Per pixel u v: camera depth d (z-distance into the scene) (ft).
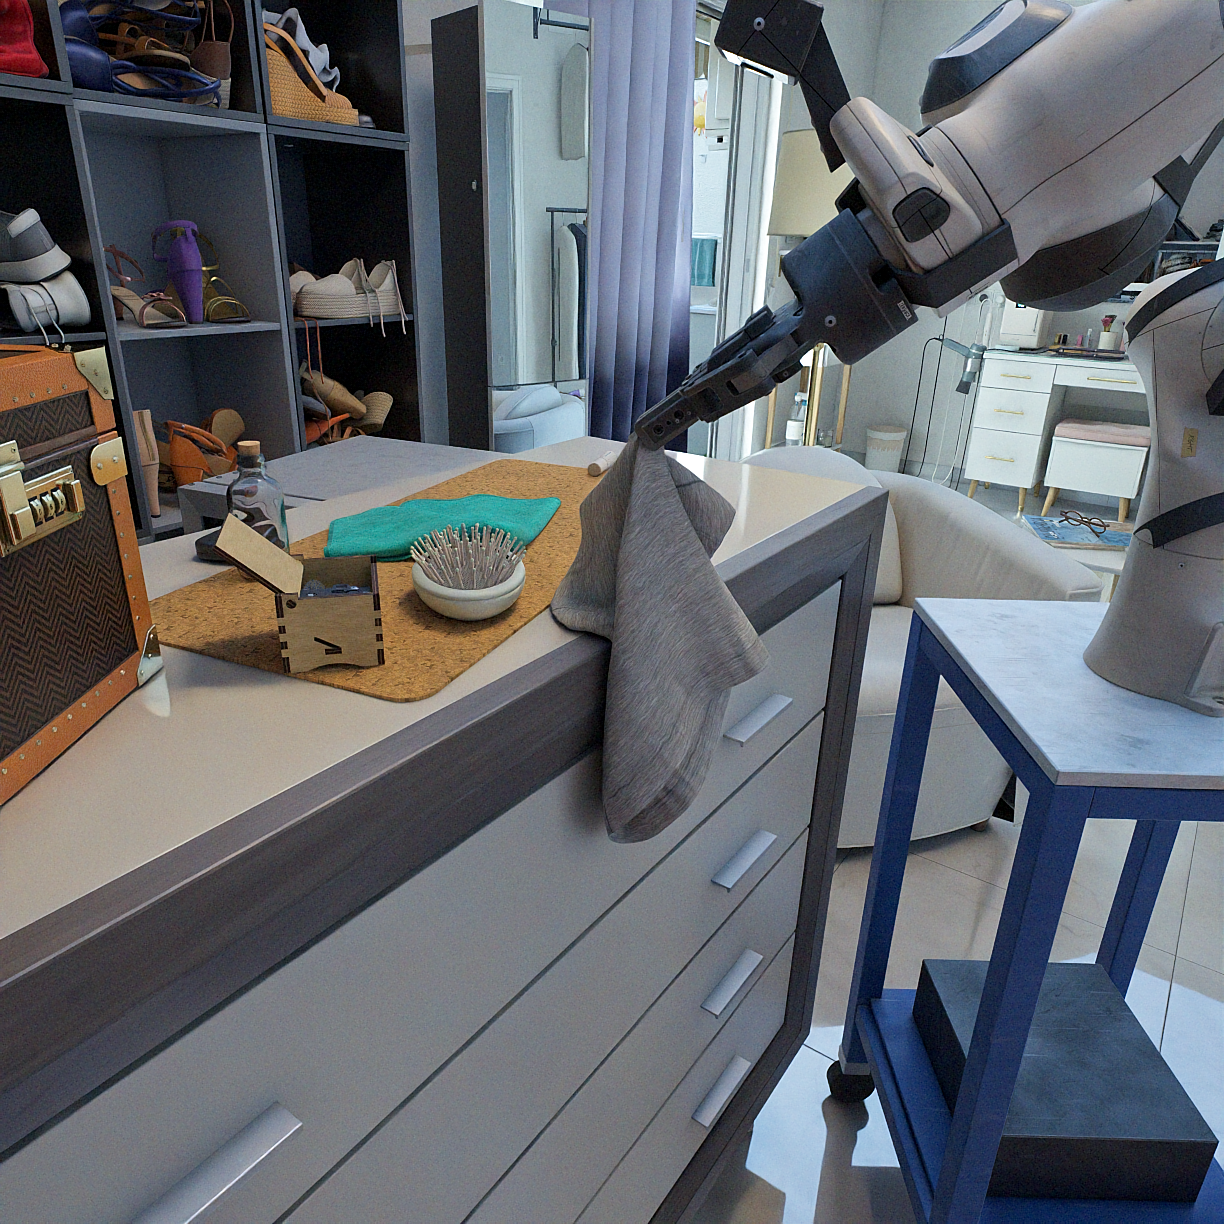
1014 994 2.740
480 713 1.652
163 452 5.992
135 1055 1.239
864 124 1.426
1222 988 5.324
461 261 7.537
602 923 2.308
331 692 1.713
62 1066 1.132
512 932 1.968
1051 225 1.527
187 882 1.211
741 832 2.966
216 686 1.724
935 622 3.375
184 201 6.013
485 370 7.617
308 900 1.402
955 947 5.571
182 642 1.882
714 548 2.014
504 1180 2.214
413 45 7.508
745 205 13.668
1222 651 2.750
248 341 6.063
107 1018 1.160
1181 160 1.783
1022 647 3.177
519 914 1.974
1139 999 5.227
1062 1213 3.335
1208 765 2.478
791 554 2.643
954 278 1.546
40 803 1.364
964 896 6.010
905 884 6.106
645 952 2.571
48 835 1.294
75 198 4.656
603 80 7.712
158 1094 1.300
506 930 1.947
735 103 13.348
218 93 5.044
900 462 17.084
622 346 8.955
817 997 5.173
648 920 2.535
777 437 15.703
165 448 5.981
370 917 1.578
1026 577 6.132
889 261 1.574
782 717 3.018
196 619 1.994
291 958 1.458
